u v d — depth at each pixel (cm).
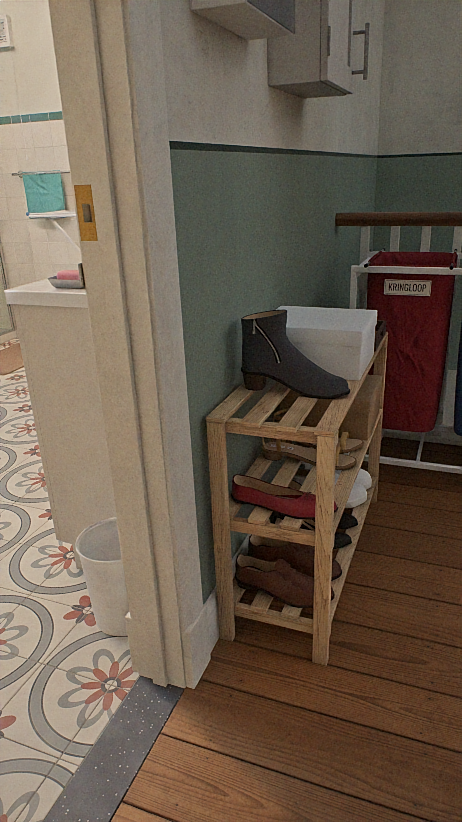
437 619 152.8
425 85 288.9
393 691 132.3
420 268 186.4
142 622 131.8
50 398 156.0
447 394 343.2
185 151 107.0
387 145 305.2
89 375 148.3
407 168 305.9
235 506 139.5
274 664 140.9
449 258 213.2
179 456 114.9
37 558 183.7
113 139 91.4
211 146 117.1
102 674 139.9
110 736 124.2
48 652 146.9
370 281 198.4
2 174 395.1
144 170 92.6
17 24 351.7
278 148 156.1
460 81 283.0
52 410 157.3
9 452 255.9
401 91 293.6
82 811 109.4
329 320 149.0
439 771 114.2
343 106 222.7
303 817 107.0
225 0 99.9
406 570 171.9
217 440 126.5
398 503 206.6
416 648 143.9
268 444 163.0
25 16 348.1
